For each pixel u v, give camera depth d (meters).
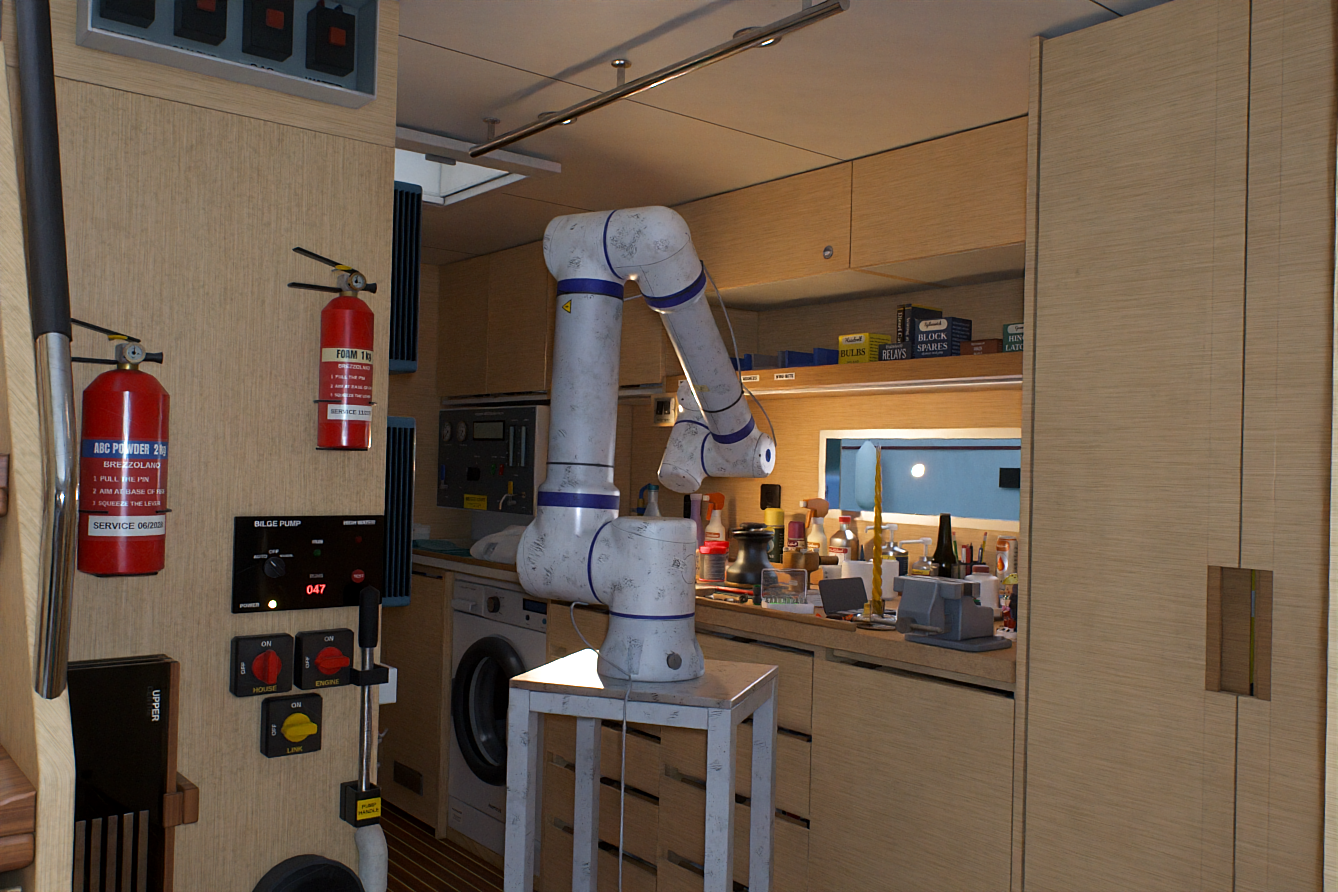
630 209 2.105
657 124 2.542
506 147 2.761
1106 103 1.852
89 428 1.509
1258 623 1.642
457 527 4.538
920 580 2.055
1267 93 1.653
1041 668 1.916
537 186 3.147
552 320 3.821
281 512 1.771
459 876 3.275
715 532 3.587
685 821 2.634
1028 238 1.960
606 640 2.039
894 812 2.154
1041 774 1.910
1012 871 1.949
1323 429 1.580
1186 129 1.746
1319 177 1.594
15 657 1.089
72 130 1.581
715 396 2.299
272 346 1.761
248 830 1.742
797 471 3.450
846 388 2.880
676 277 2.099
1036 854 1.913
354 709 1.850
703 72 2.196
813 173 2.881
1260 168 1.657
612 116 2.491
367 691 1.807
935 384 2.661
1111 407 1.830
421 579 3.721
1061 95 1.918
